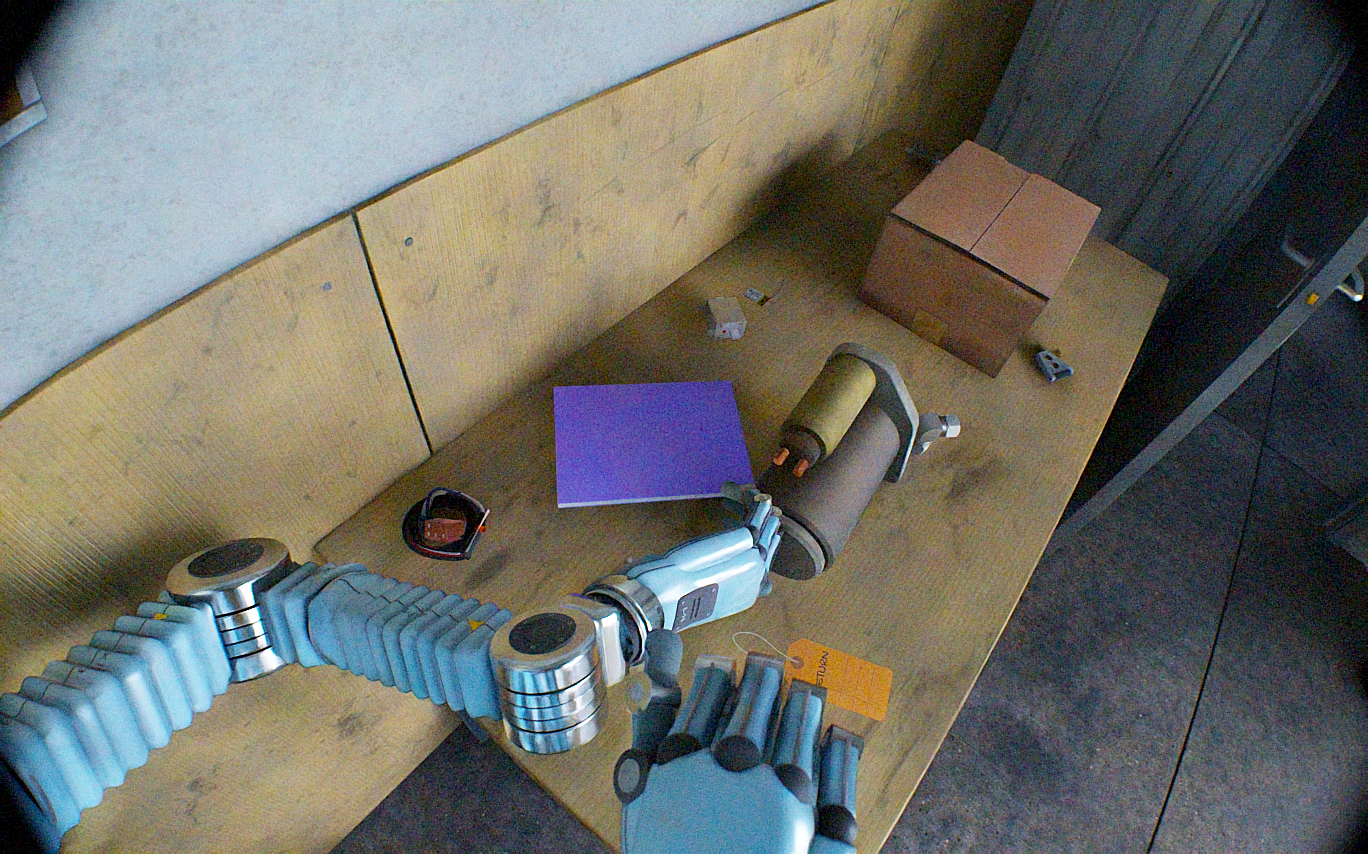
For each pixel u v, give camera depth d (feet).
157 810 2.297
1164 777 4.909
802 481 2.210
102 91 1.052
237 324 1.557
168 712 1.323
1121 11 5.213
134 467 1.524
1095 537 6.201
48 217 1.094
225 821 2.756
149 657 1.290
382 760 3.826
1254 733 5.186
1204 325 5.289
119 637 1.317
